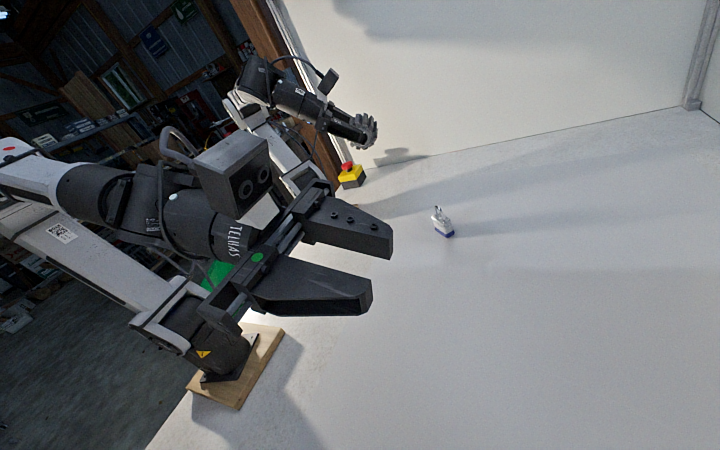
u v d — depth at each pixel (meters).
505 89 0.725
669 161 0.515
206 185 0.168
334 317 0.528
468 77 0.735
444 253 0.548
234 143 0.171
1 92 5.307
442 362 0.387
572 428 0.286
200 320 0.445
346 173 0.934
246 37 3.995
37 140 2.376
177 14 4.064
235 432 0.422
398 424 0.348
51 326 3.023
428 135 0.875
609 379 0.305
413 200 0.744
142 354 2.004
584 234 0.461
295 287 0.177
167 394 1.611
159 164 0.234
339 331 0.497
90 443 1.543
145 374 1.821
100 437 1.549
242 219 0.197
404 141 0.916
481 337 0.393
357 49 0.780
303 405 0.415
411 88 0.800
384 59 0.773
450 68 0.735
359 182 0.933
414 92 0.804
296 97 0.534
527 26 0.630
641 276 0.376
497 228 0.547
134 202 0.236
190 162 0.181
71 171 0.253
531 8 0.609
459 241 0.559
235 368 0.491
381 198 0.821
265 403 0.441
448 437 0.319
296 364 0.477
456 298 0.458
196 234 0.215
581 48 0.624
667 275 0.365
